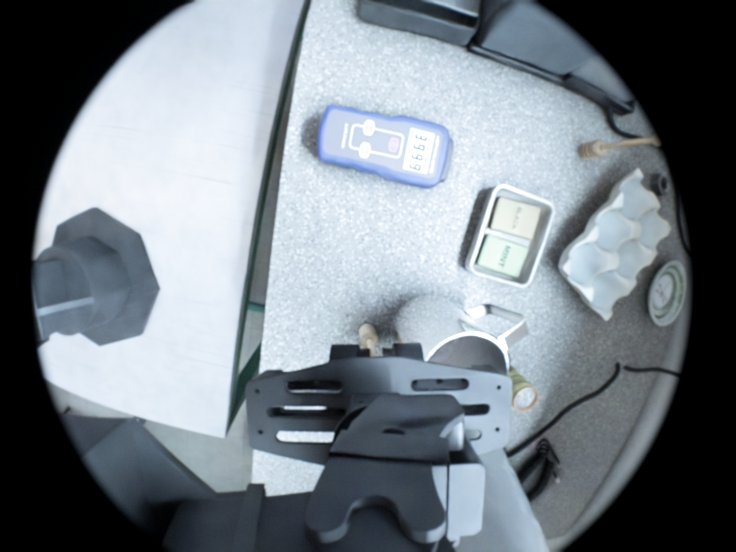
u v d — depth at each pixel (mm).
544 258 335
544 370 372
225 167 376
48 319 284
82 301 312
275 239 310
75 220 365
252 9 329
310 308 331
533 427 393
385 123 260
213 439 1400
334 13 261
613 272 317
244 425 1390
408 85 283
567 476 427
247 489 63
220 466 1442
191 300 413
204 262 402
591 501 462
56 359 420
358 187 304
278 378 158
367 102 285
